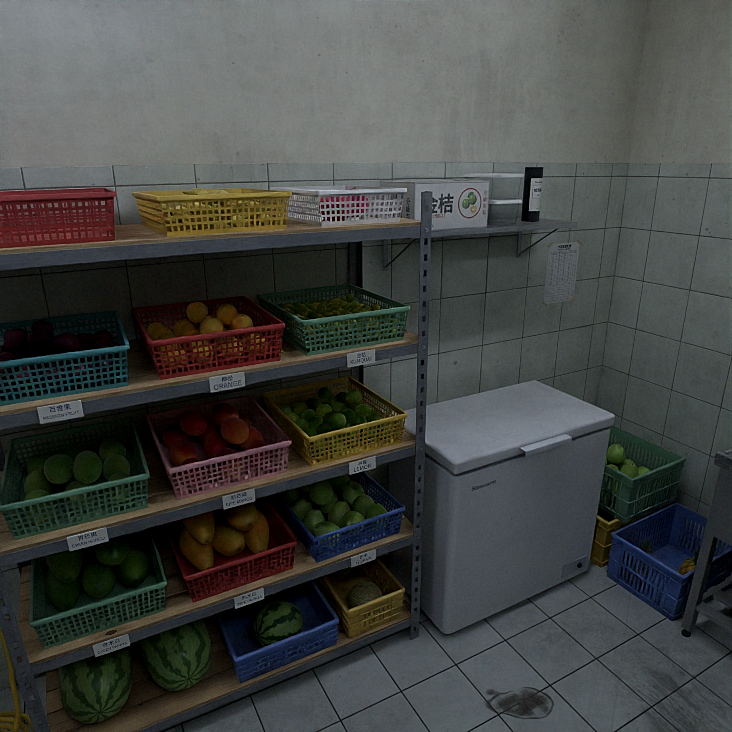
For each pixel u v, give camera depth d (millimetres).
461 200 2068
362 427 1868
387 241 2268
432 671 2140
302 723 1938
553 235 2694
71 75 1614
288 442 1757
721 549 2596
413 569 2168
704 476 2714
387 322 1833
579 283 2875
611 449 2854
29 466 1719
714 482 2672
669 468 2631
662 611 2386
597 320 3026
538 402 2472
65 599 1699
